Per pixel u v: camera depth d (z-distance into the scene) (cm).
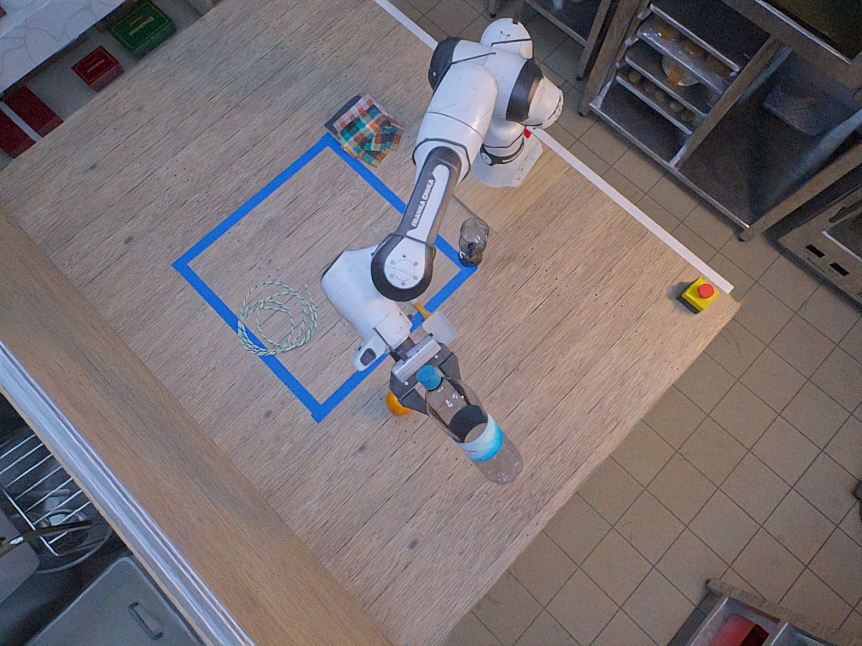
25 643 168.7
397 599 135.0
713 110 203.9
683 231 238.0
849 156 172.8
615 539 207.5
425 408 99.0
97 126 168.8
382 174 163.8
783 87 241.1
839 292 230.4
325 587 125.4
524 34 101.0
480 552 137.4
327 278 91.4
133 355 148.0
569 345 150.2
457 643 199.4
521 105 96.2
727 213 228.3
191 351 151.0
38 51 168.5
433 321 151.5
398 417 145.9
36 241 159.6
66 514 172.3
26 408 81.0
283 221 160.4
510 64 95.1
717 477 212.6
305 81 172.1
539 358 149.4
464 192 160.4
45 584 159.6
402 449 143.8
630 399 146.4
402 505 140.4
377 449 143.9
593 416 145.4
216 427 145.8
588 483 212.6
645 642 198.9
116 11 210.7
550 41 262.9
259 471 142.9
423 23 266.3
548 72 258.7
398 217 160.3
